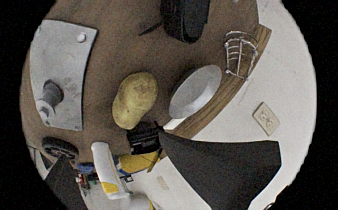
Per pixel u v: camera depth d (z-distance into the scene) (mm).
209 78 210
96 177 1134
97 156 147
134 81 93
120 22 65
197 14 61
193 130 343
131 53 99
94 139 164
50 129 66
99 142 178
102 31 61
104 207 706
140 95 95
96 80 95
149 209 97
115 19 59
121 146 255
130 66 111
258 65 207
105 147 184
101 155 156
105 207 725
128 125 120
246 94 241
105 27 60
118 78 113
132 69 115
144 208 95
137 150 212
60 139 93
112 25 63
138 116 115
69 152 111
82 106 102
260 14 137
